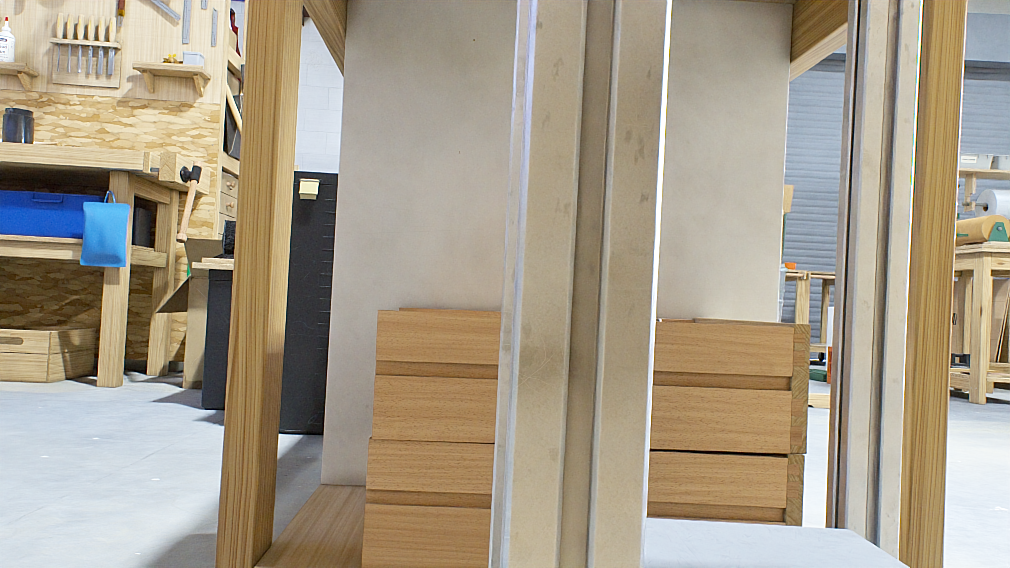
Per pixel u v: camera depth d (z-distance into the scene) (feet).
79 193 12.986
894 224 2.152
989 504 6.558
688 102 4.263
